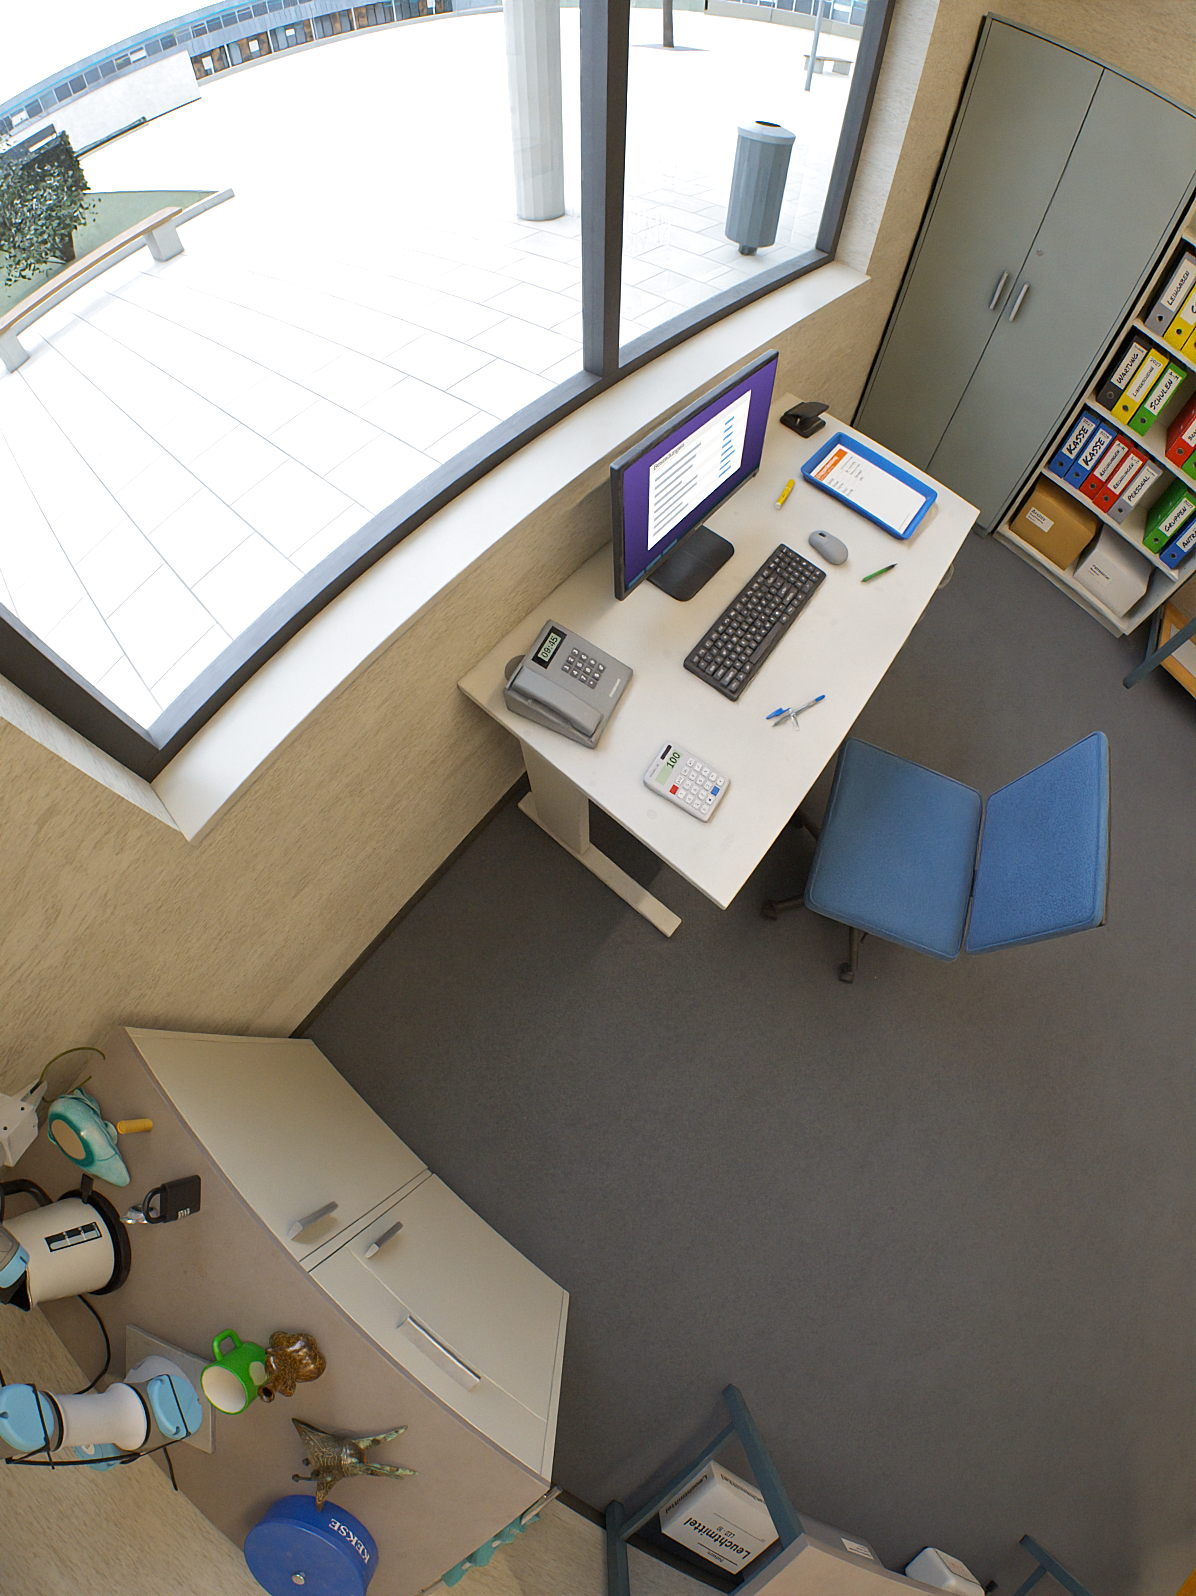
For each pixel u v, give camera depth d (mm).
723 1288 1384
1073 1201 1404
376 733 1121
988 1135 1517
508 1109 1583
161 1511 434
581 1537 954
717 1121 1571
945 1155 1503
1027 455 1951
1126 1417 1034
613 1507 1073
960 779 1967
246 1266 682
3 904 569
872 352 2086
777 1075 1618
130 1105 761
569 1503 1071
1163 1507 795
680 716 1220
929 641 2188
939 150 1284
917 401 2145
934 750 2009
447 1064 1627
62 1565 234
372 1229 957
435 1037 1655
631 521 1030
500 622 1247
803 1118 1568
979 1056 1613
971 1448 1097
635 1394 1259
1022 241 1360
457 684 1259
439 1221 1201
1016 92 970
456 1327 846
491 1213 1469
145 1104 765
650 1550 1000
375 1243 869
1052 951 1729
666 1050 1649
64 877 649
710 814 1130
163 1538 390
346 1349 644
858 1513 1042
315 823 1120
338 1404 605
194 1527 447
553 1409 778
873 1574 535
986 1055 1613
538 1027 1672
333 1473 504
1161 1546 696
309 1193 901
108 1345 588
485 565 1079
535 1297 1172
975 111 1107
